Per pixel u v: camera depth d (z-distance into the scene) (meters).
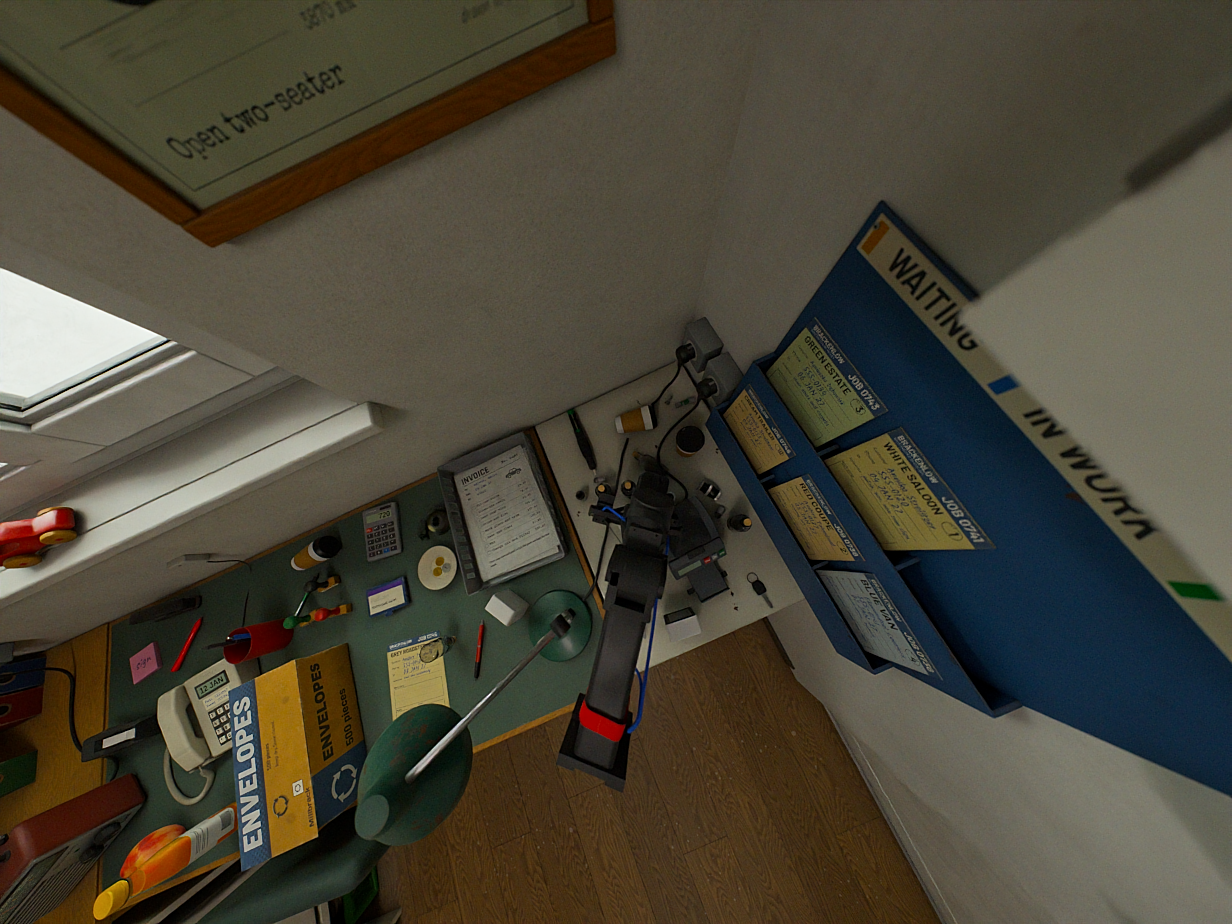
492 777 1.335
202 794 0.761
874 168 0.284
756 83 0.353
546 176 0.363
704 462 0.809
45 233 0.256
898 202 0.278
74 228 0.260
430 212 0.349
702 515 0.669
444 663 0.772
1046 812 0.410
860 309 0.347
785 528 0.595
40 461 0.529
